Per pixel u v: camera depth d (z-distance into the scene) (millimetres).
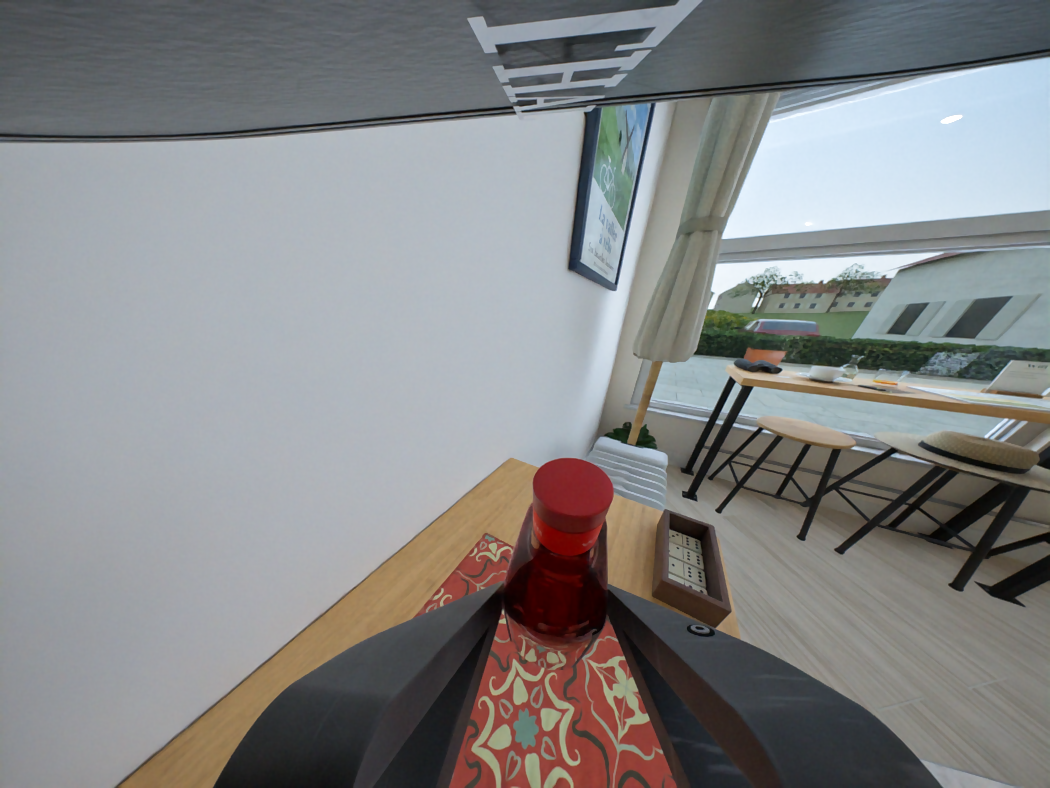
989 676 652
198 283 135
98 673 143
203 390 147
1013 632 751
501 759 176
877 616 779
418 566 309
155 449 139
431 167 226
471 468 430
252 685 207
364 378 227
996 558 997
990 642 724
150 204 117
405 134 200
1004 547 956
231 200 137
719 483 1399
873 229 878
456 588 285
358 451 242
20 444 108
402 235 221
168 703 174
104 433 124
